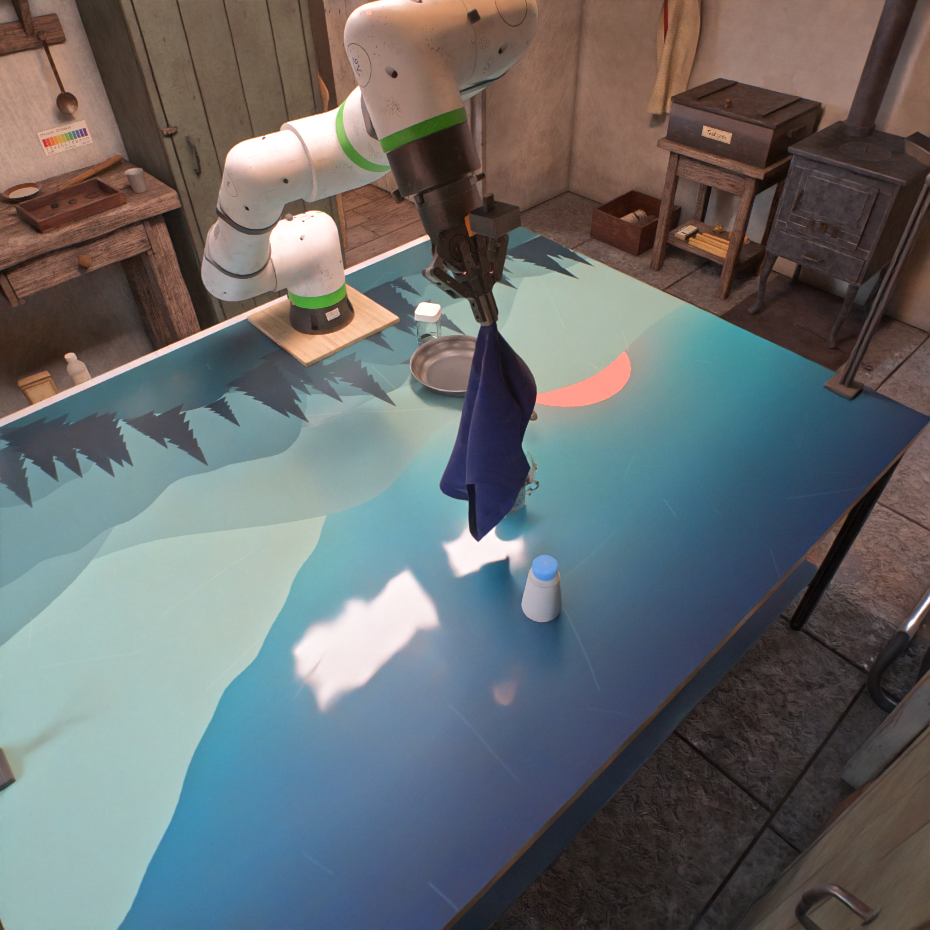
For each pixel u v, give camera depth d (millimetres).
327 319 1620
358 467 1338
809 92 2819
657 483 1291
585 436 1386
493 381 929
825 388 1478
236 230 1203
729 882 1498
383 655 1051
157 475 1334
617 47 3338
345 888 828
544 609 1065
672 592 1120
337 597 1127
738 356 1565
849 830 905
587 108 3635
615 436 1385
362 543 1205
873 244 2524
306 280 1545
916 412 1418
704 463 1326
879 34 2408
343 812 891
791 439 1368
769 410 1431
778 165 2734
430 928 797
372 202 3950
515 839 864
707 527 1214
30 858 856
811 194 2580
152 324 2551
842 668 1852
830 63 2710
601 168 3761
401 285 1812
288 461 1353
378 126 770
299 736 963
